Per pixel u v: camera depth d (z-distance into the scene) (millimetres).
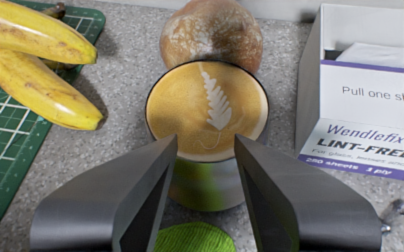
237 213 229
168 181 130
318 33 233
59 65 294
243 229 223
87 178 87
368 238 70
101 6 359
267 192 93
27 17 226
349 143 206
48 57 243
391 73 203
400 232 219
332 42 220
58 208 71
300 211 71
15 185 243
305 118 231
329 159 232
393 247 214
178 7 356
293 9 330
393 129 183
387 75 202
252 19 277
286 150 255
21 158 256
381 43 217
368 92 196
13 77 241
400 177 235
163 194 122
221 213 229
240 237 220
